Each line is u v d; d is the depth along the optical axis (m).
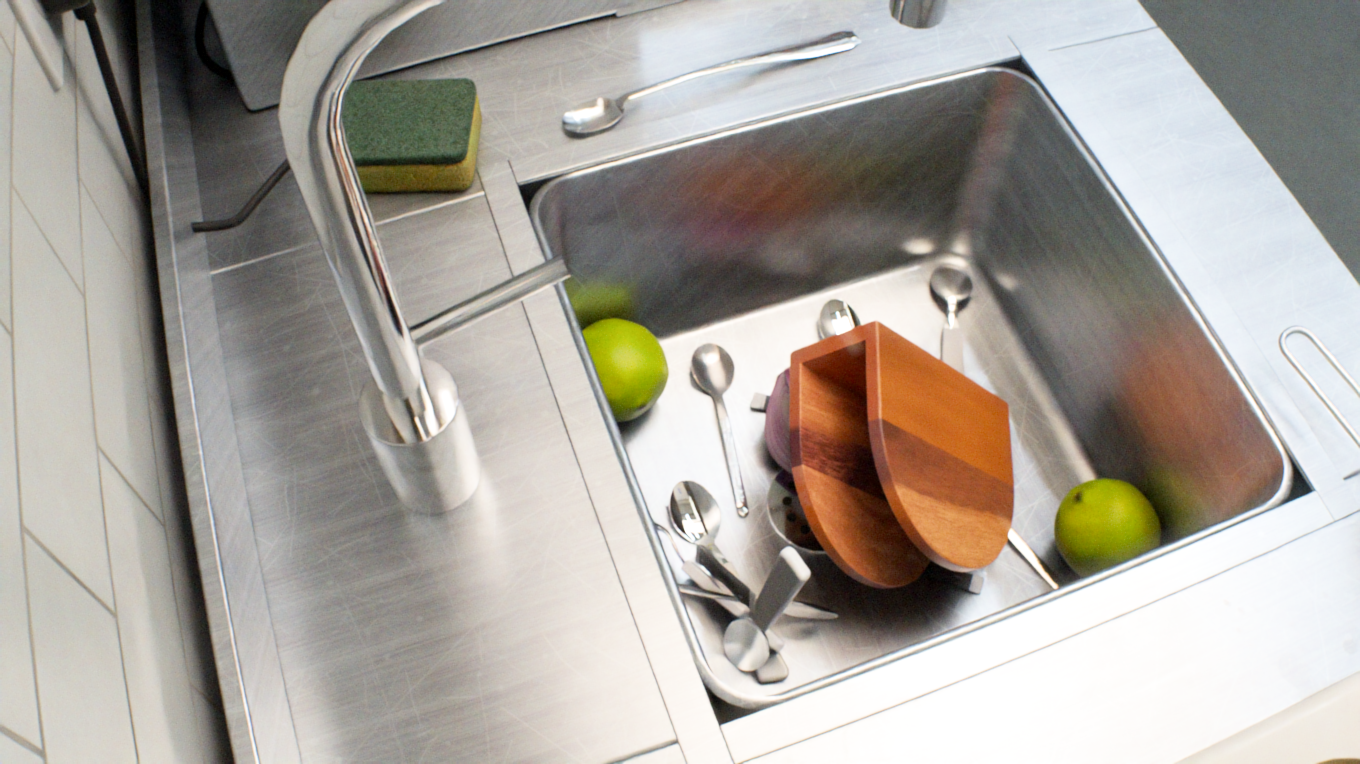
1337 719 0.462
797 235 0.836
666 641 0.558
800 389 0.722
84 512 0.407
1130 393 0.747
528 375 0.637
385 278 0.464
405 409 0.534
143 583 0.452
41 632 0.333
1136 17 0.787
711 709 0.541
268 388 0.634
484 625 0.564
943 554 0.680
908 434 0.687
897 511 0.668
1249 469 0.641
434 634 0.562
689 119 0.730
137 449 0.501
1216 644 0.554
